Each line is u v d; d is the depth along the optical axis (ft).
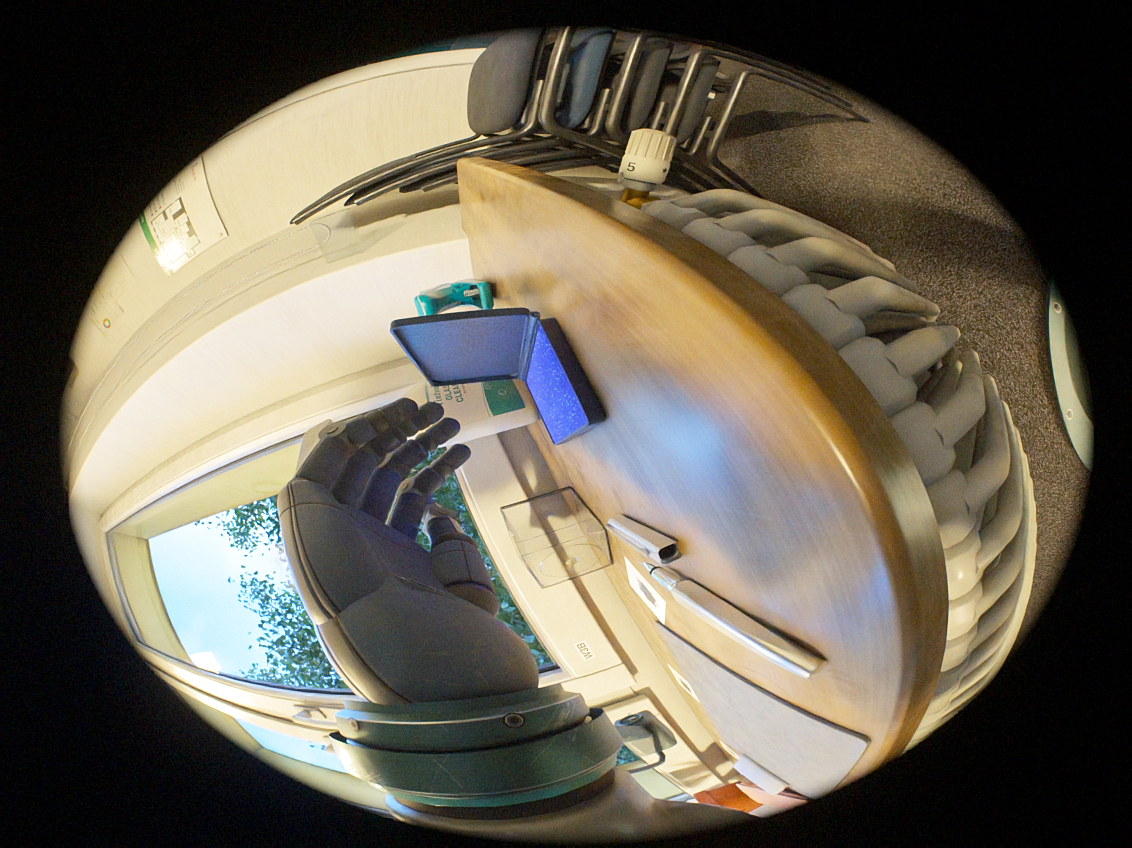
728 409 0.226
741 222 0.530
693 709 0.783
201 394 0.890
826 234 0.572
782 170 1.201
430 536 0.434
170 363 0.571
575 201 0.273
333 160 0.842
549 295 0.470
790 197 1.403
